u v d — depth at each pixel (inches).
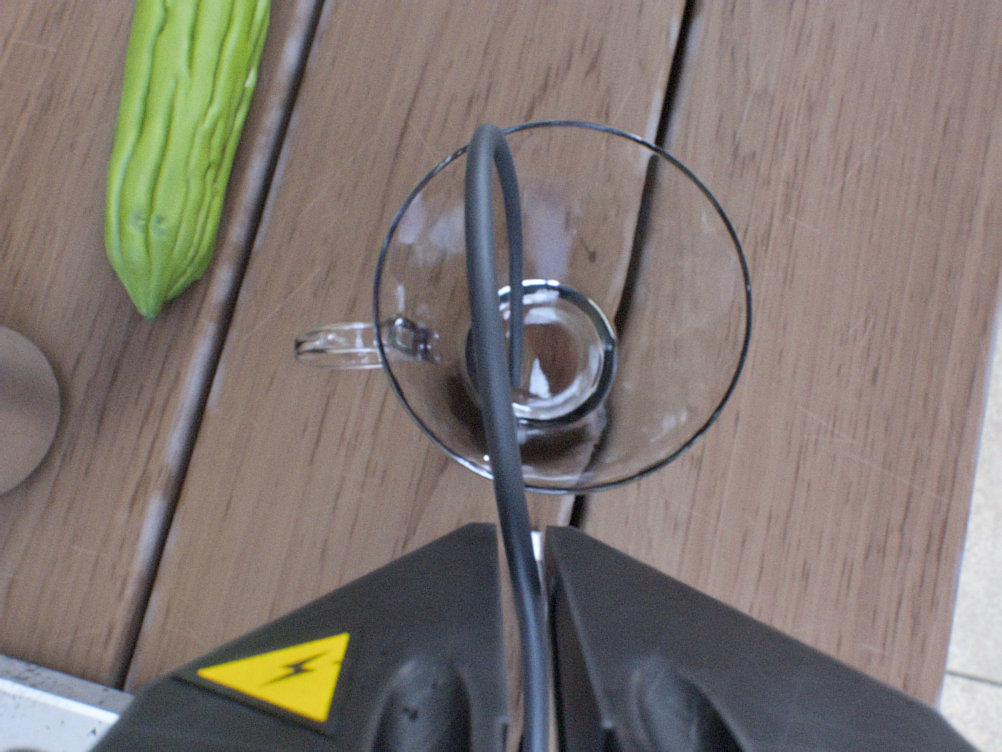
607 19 9.50
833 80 9.48
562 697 3.35
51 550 8.47
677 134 9.34
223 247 8.97
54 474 8.57
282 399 8.77
